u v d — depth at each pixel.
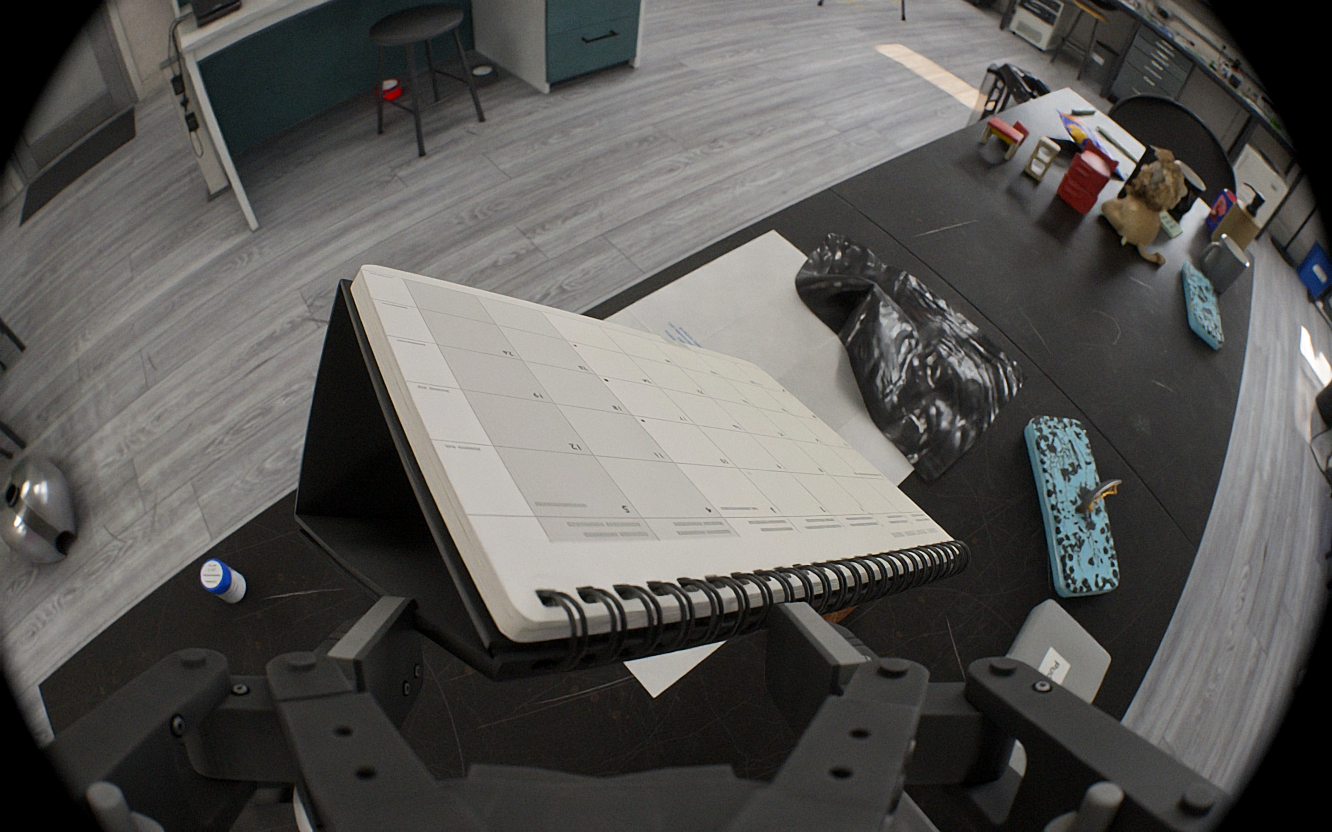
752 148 1.995
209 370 1.378
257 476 1.246
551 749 0.401
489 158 1.865
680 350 0.280
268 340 1.441
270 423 1.319
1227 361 0.696
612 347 0.236
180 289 1.517
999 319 0.656
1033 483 0.545
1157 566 0.503
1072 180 0.793
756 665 0.445
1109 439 0.583
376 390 0.149
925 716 0.082
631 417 0.187
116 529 1.117
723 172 1.903
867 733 0.062
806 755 0.058
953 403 0.581
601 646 0.110
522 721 0.409
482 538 0.107
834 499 0.212
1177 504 0.546
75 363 1.345
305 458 0.209
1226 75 2.186
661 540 0.136
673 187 1.839
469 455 0.127
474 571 0.107
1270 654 1.136
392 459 0.234
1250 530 1.376
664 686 0.431
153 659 0.381
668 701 0.427
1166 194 0.691
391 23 1.566
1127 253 0.787
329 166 1.829
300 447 1.296
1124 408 0.610
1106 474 0.558
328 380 0.206
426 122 1.974
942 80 2.576
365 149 1.882
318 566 0.451
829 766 0.055
